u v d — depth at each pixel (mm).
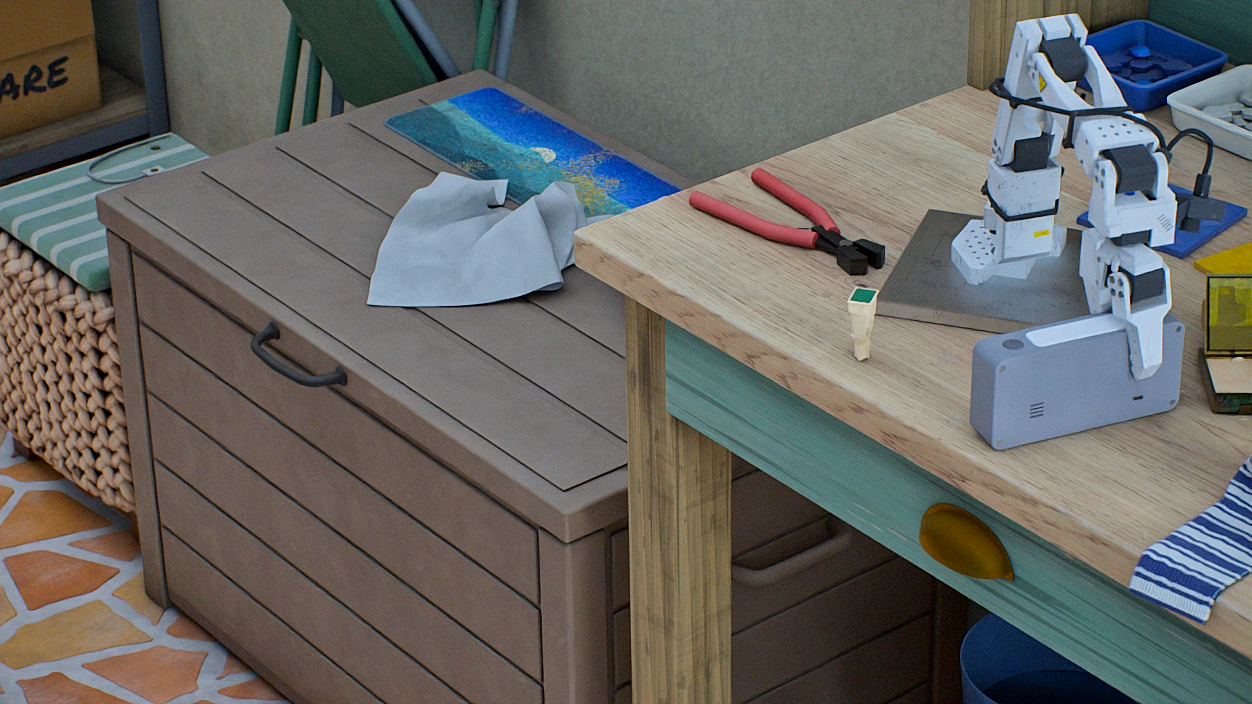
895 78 3410
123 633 3734
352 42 4010
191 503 3615
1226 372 2424
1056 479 2305
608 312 3259
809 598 3213
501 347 3196
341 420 3240
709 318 2556
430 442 3082
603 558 2980
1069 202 2713
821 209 2676
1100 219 2301
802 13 3506
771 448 2592
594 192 3508
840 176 2767
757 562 3133
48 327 3816
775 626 3190
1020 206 2496
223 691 3625
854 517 2528
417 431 3097
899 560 3280
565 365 3160
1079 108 2334
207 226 3453
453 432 3051
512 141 3631
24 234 3820
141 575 3846
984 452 2341
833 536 3168
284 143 3642
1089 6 2977
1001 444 2338
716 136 3716
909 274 2567
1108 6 2995
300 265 3366
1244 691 2211
